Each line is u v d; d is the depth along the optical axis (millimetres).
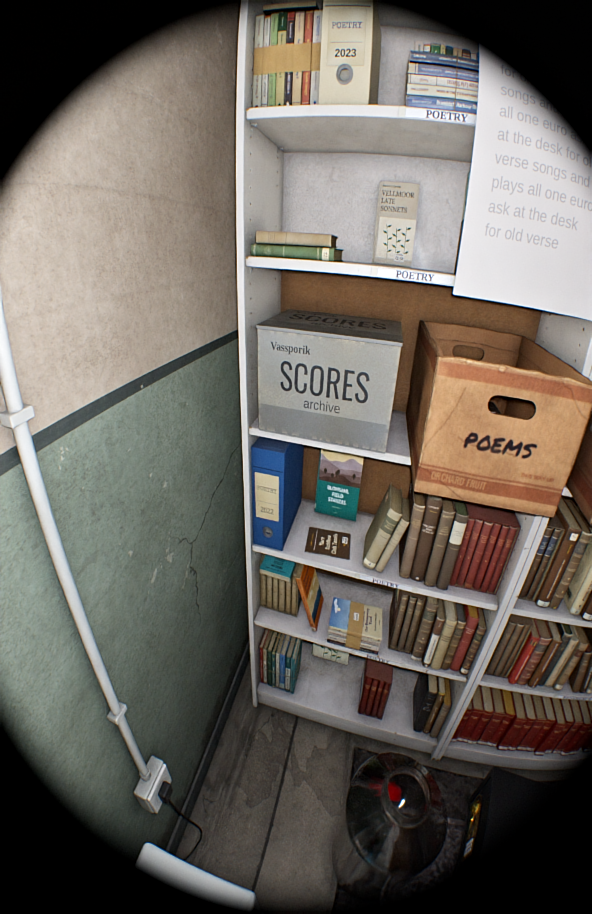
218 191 788
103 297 505
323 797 1133
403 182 824
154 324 640
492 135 528
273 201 848
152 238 593
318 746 1279
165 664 832
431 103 548
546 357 724
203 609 1027
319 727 1339
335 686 1384
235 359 1028
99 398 530
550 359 705
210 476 965
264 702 1395
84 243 451
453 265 866
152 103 517
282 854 980
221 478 1040
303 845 1006
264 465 937
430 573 933
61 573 467
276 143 785
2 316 332
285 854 980
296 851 990
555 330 762
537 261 584
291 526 1126
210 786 1135
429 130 606
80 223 437
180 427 781
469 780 1165
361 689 1304
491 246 597
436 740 1211
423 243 866
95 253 474
